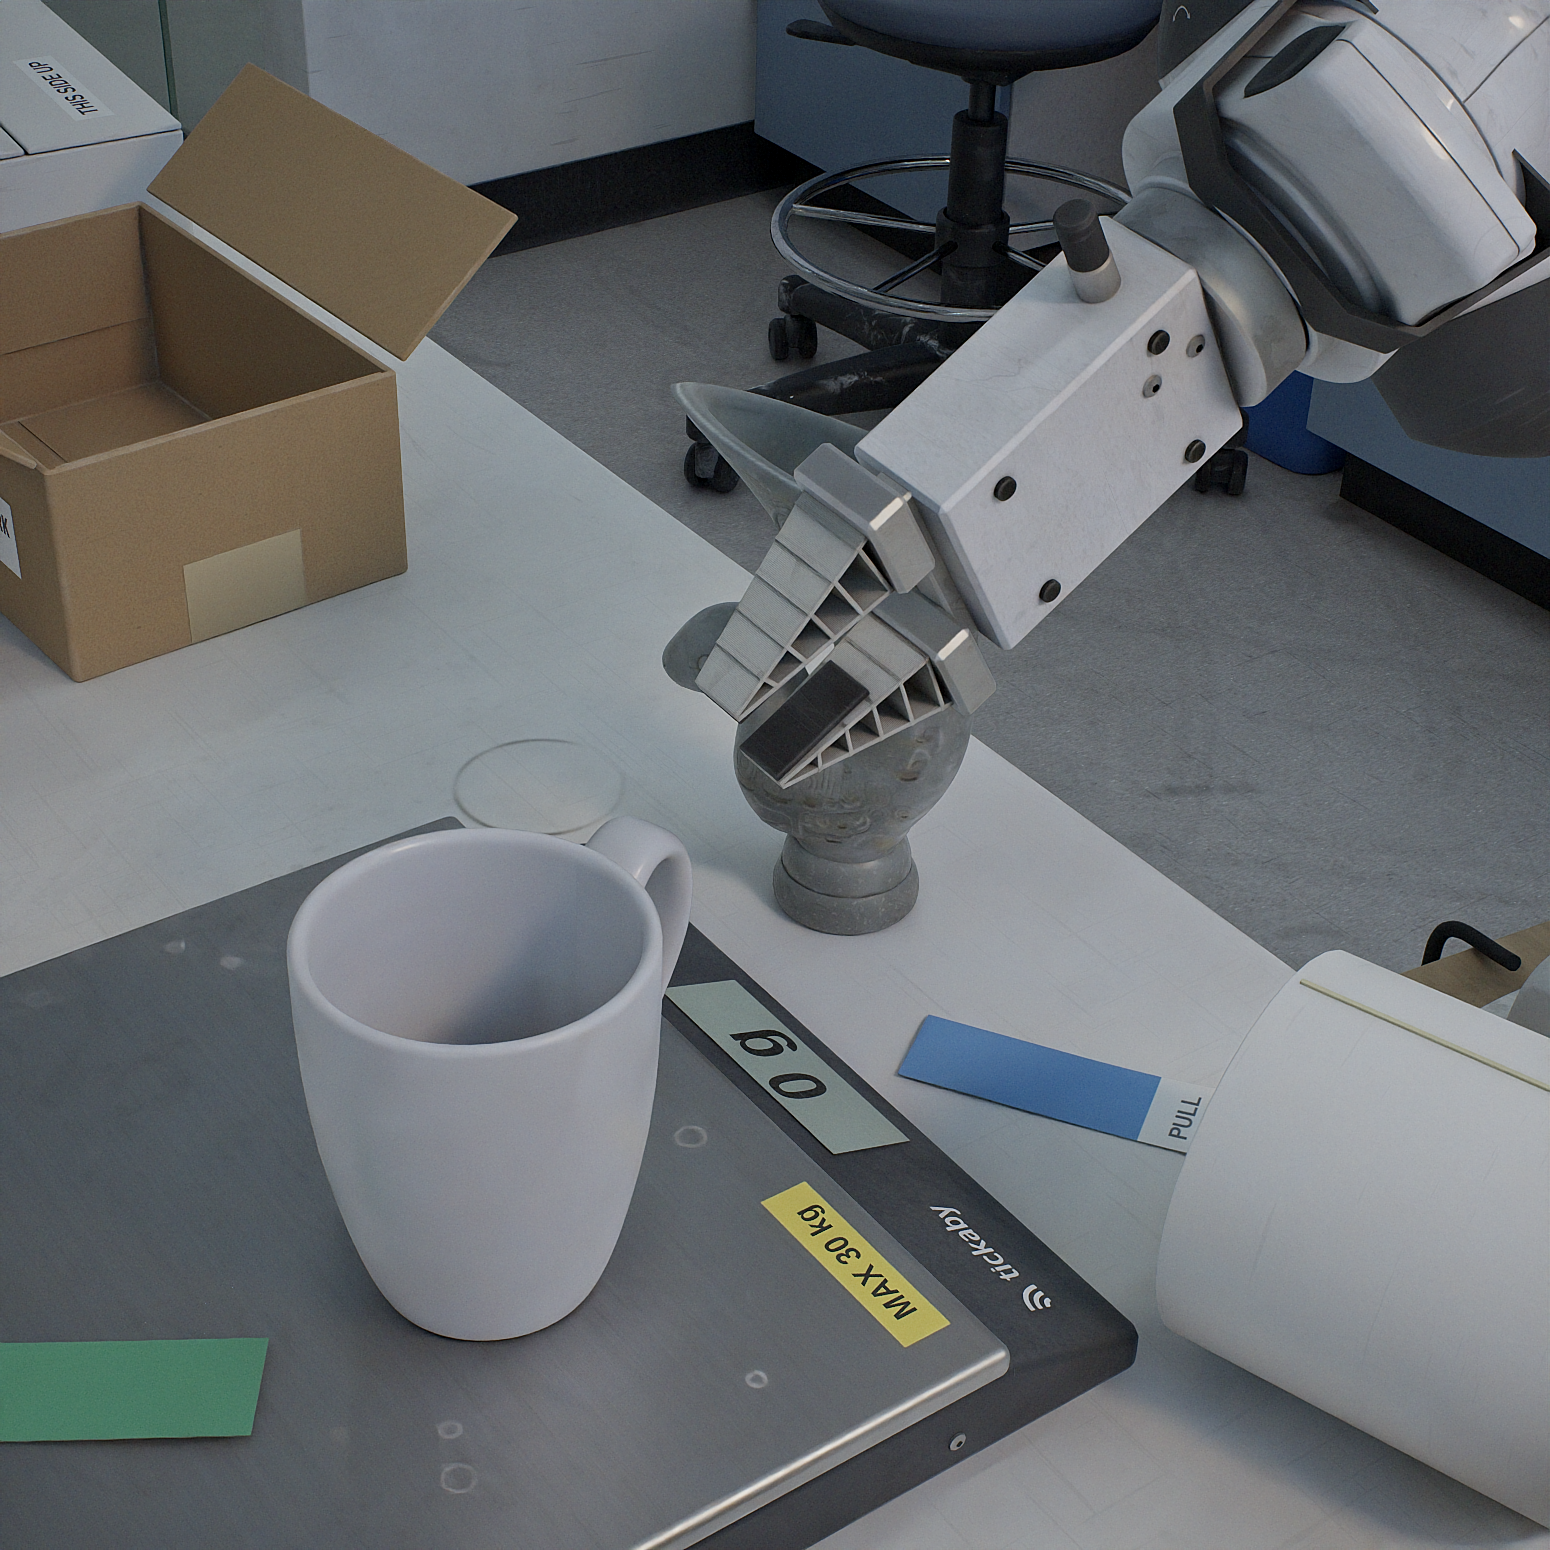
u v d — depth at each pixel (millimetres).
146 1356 626
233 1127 695
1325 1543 651
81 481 919
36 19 1278
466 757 924
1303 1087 636
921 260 2804
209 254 1069
